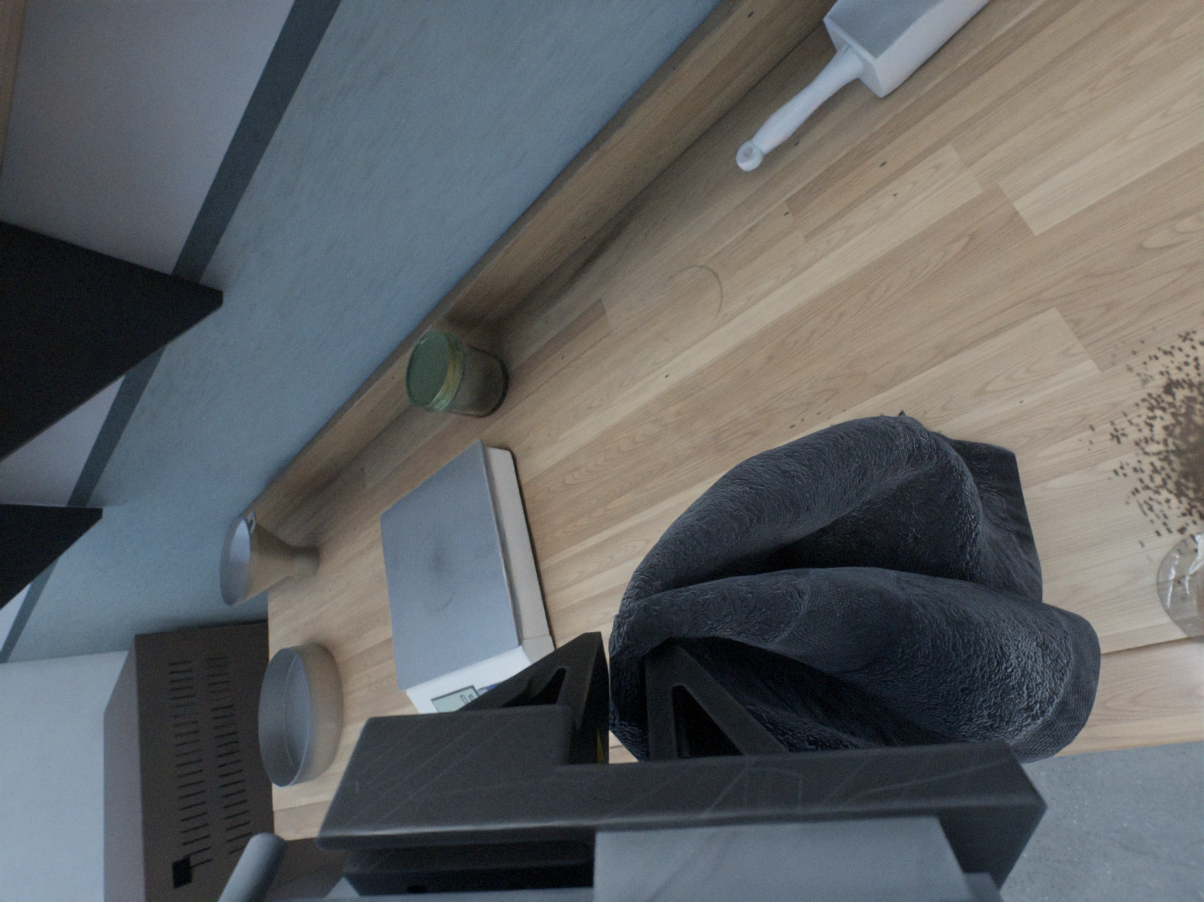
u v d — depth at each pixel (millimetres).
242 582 885
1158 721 269
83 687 1542
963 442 327
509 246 561
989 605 150
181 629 1588
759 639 127
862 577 143
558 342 594
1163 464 280
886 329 375
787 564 281
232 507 977
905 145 383
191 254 502
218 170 440
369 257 557
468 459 583
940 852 59
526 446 607
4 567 750
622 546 501
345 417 768
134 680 1348
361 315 628
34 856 1353
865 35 403
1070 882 805
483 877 71
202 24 355
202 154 427
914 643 133
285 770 844
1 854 1318
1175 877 739
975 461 318
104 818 1370
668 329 498
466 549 565
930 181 369
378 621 767
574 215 546
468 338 679
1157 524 278
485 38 404
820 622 127
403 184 493
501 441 637
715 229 478
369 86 413
